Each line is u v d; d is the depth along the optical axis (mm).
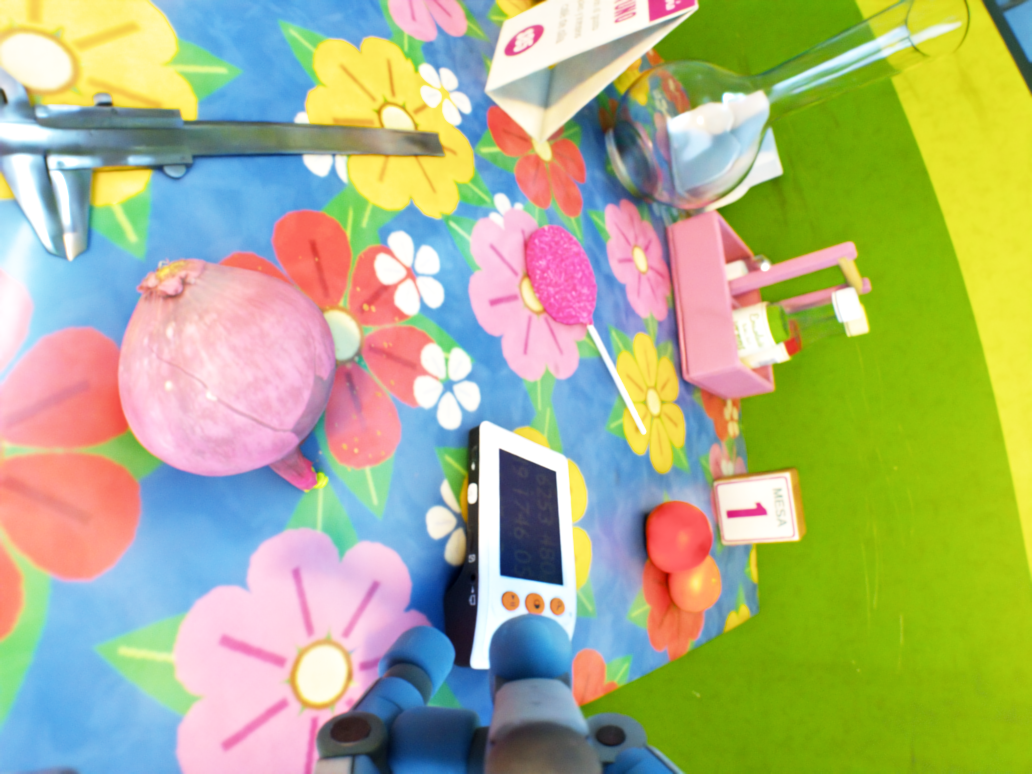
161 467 177
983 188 568
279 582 200
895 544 569
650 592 407
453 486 282
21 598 134
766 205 781
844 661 573
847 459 633
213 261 208
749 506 509
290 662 194
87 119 172
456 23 376
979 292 556
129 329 143
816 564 629
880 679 539
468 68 375
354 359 253
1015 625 462
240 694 176
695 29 938
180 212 201
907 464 580
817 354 688
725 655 679
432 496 270
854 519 610
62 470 151
